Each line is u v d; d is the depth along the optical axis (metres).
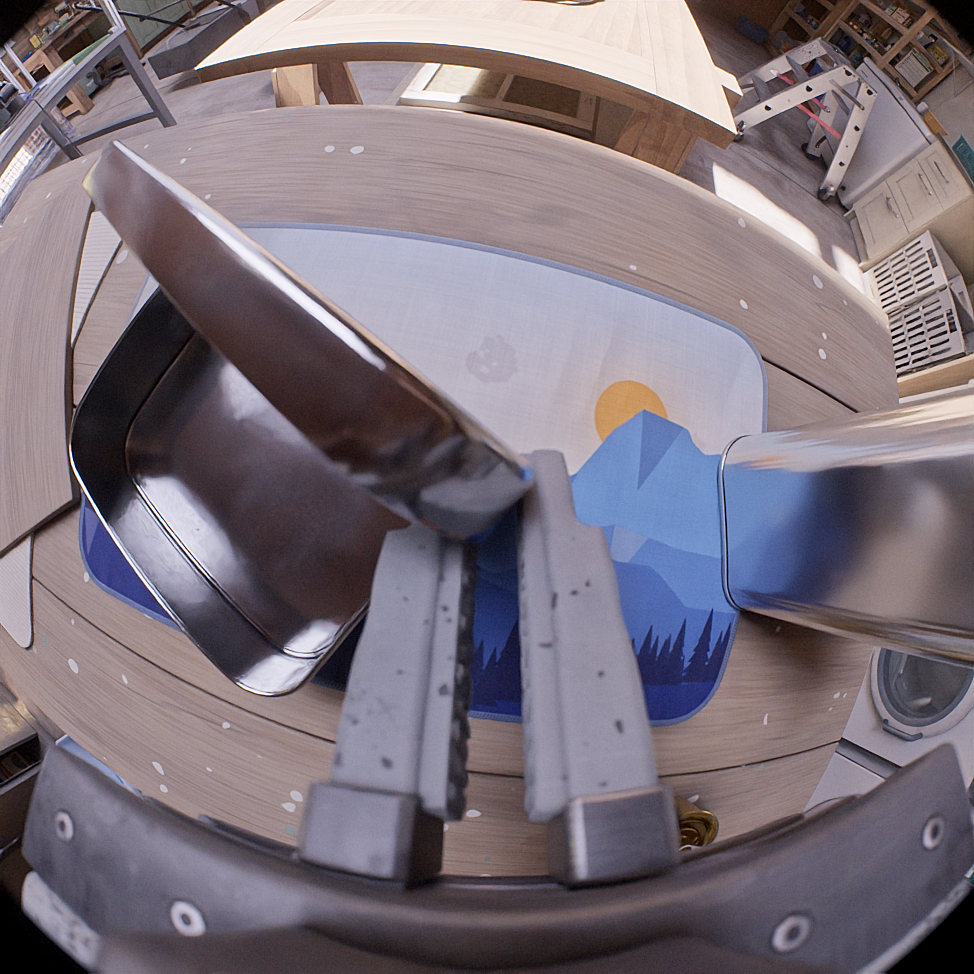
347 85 0.607
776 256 0.204
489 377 0.174
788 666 0.179
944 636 0.054
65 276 0.149
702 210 0.201
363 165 0.182
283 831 0.144
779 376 0.193
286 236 0.172
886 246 1.003
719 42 1.441
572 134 0.825
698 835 0.140
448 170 0.186
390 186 0.182
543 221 0.187
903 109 0.533
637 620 0.170
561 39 0.296
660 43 0.320
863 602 0.091
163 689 0.146
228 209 0.173
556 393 0.176
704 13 1.553
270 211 0.175
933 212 0.648
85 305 0.156
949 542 0.058
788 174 1.250
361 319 0.171
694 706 0.169
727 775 0.169
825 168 1.328
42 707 0.125
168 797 0.136
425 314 0.174
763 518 0.147
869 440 0.092
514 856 0.155
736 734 0.172
